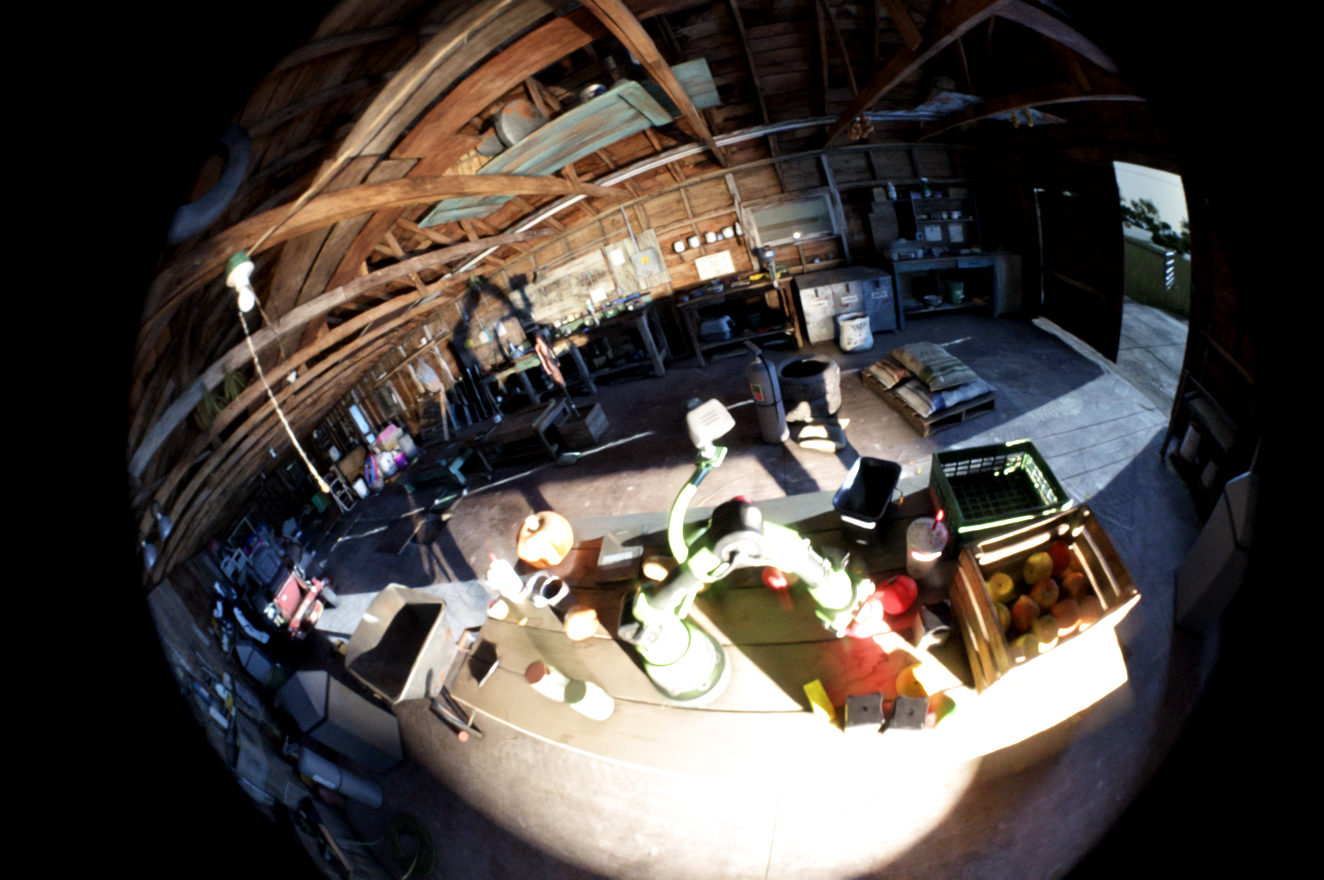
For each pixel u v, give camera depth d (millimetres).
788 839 652
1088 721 391
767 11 1198
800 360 2879
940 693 425
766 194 3568
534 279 4647
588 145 1674
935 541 605
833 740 469
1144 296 2275
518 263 4507
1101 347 1816
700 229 3972
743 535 381
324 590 2343
